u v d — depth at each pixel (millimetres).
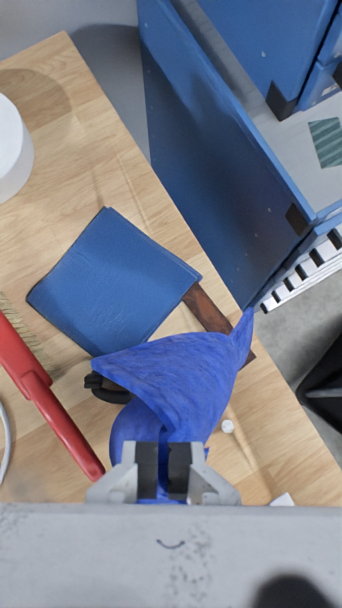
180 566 136
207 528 149
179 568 136
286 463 598
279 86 591
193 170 942
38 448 602
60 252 652
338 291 1563
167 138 990
